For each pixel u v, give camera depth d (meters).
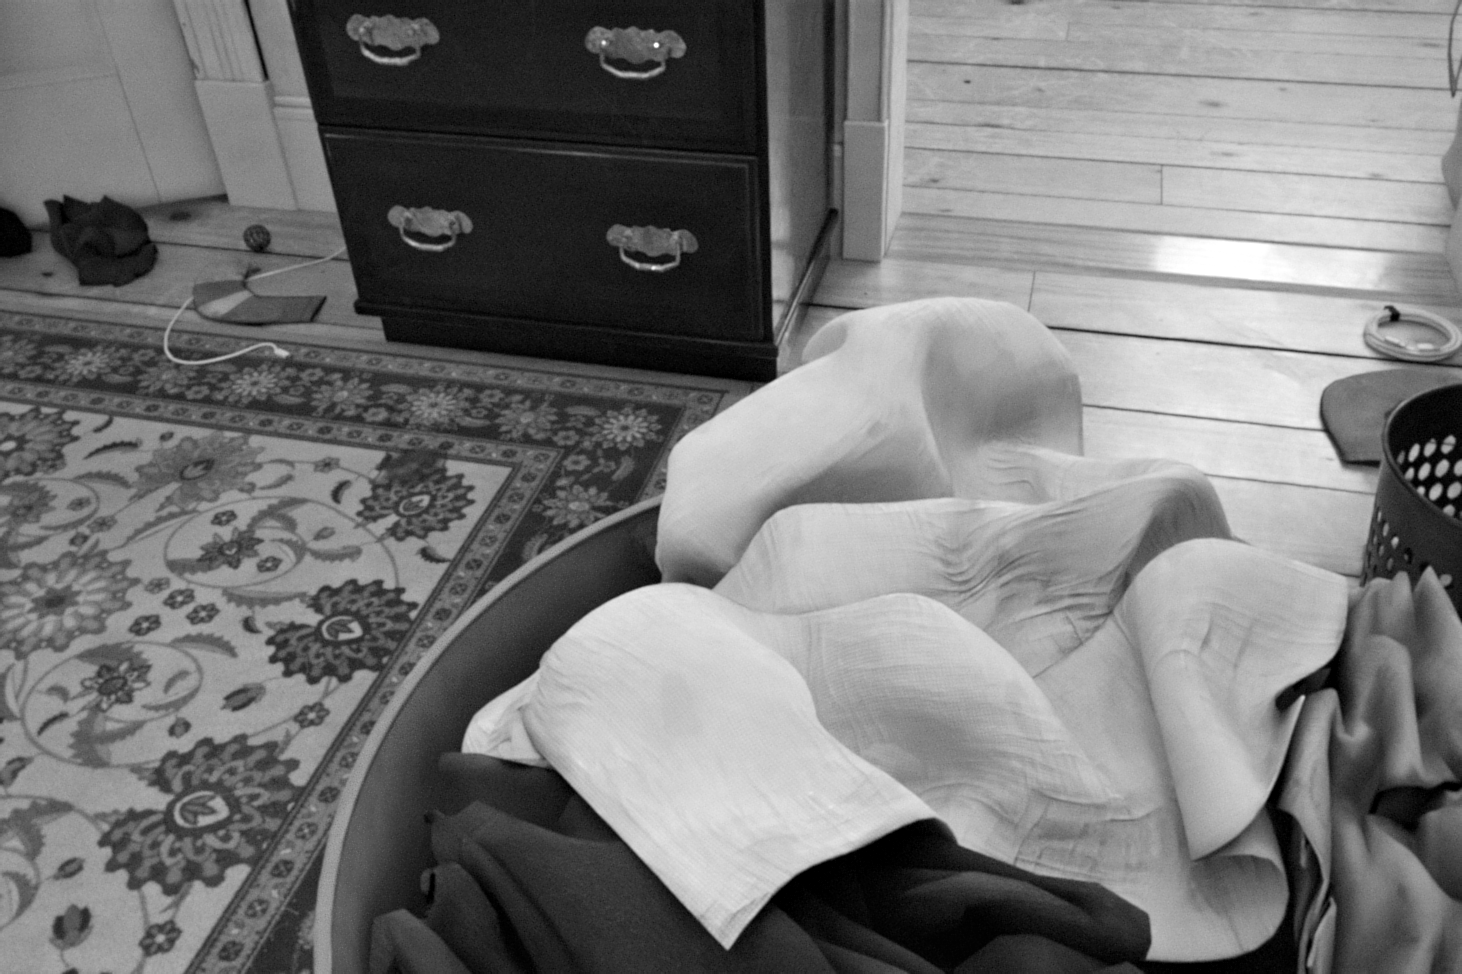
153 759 1.213
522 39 1.434
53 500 1.539
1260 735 0.437
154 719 1.254
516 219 1.577
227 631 1.349
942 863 0.368
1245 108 2.364
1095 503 0.505
